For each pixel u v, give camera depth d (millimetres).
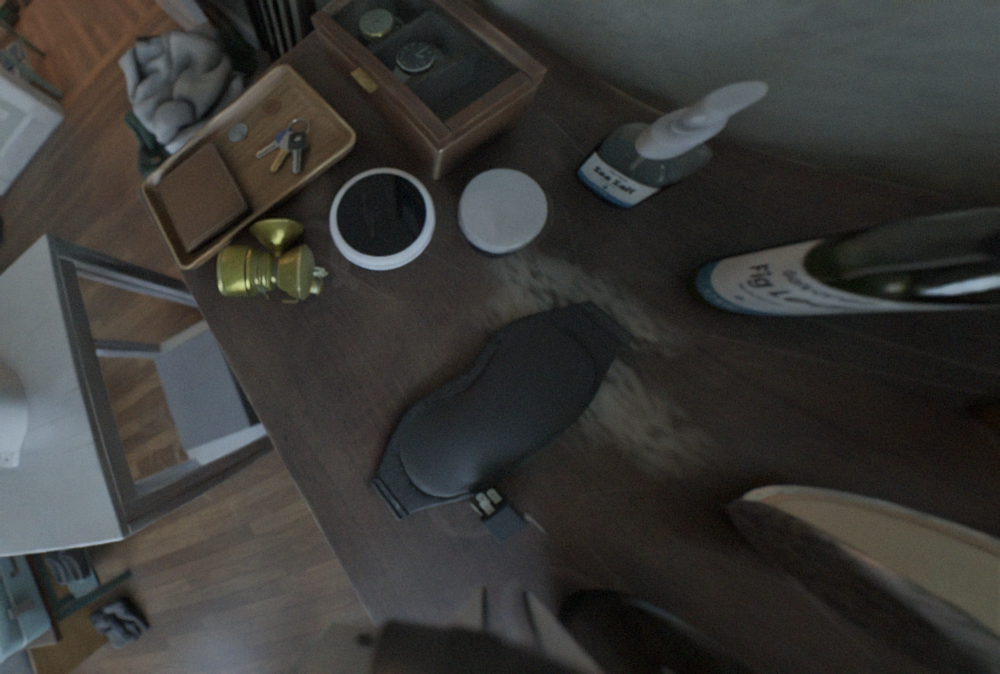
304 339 362
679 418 210
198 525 1306
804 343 195
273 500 1188
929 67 185
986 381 179
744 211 211
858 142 206
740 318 205
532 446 246
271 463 1213
